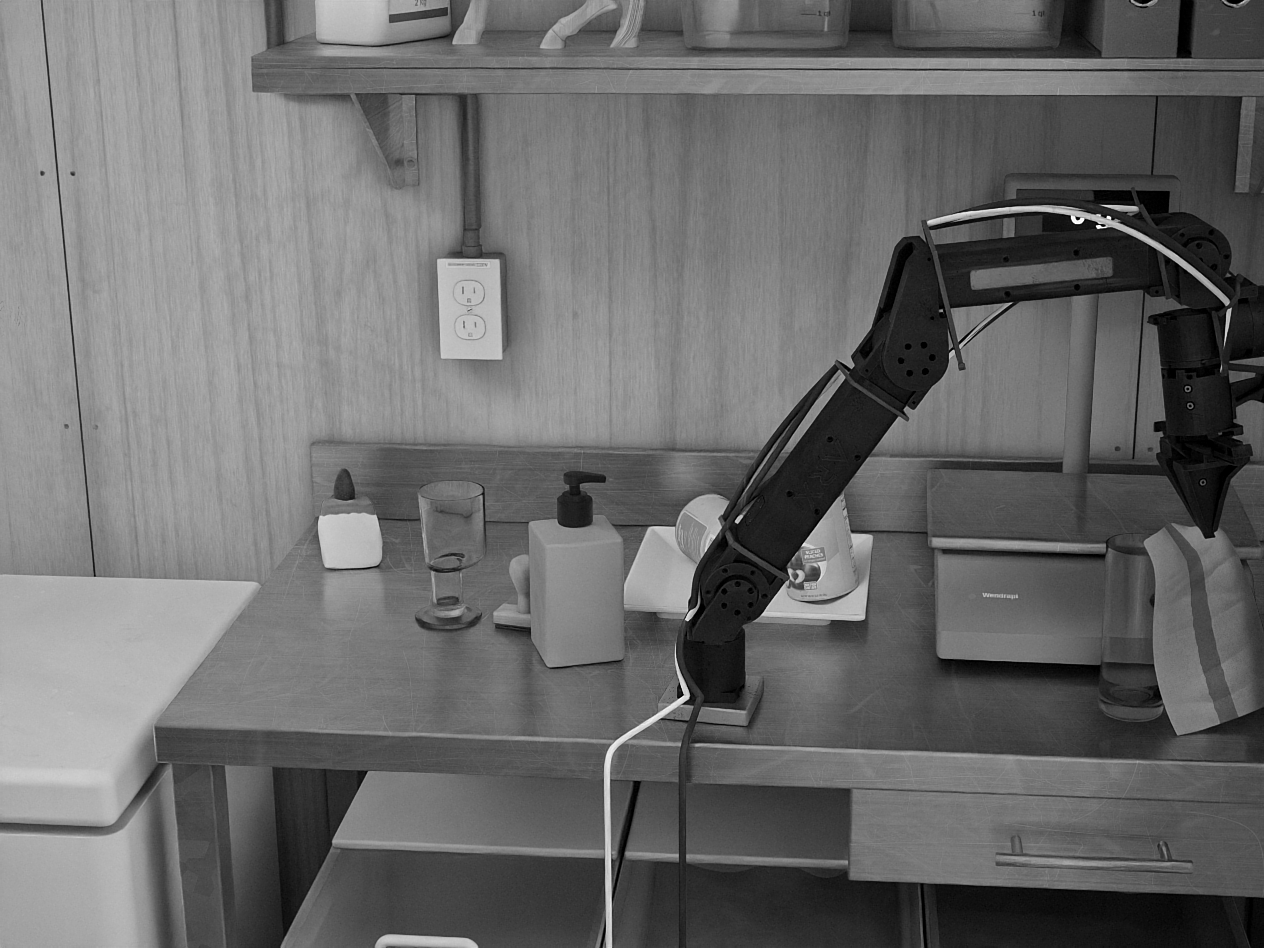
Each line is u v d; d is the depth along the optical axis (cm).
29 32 231.2
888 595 217.0
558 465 238.0
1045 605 197.7
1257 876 182.8
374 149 231.1
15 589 235.3
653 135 227.3
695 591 185.9
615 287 232.9
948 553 204.0
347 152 231.5
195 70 230.5
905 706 189.7
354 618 212.1
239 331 239.1
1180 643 184.0
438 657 201.9
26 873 193.1
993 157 224.2
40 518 248.8
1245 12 192.2
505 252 233.0
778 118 225.4
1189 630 184.1
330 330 237.9
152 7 228.9
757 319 232.3
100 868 192.4
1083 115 221.9
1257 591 217.1
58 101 233.2
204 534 247.2
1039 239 178.2
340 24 211.8
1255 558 199.3
